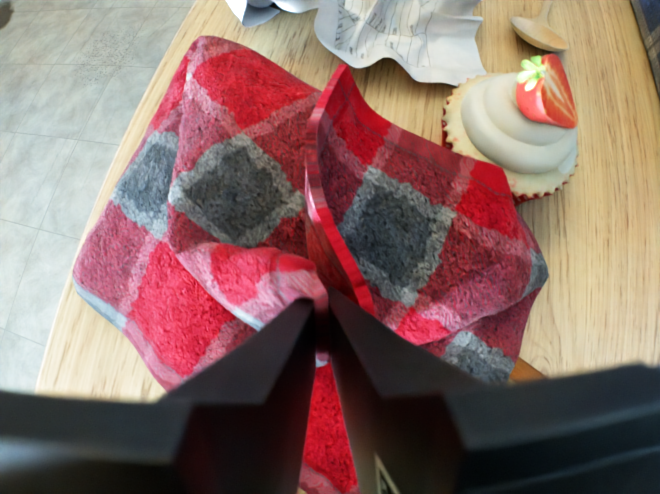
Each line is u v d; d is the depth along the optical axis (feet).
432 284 0.453
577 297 0.555
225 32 0.730
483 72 0.665
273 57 0.705
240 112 0.479
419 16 0.670
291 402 0.212
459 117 0.502
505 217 0.435
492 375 0.461
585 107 0.671
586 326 0.540
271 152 0.475
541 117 0.396
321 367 0.503
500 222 0.435
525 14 0.753
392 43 0.690
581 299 0.554
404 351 0.201
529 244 0.485
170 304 0.491
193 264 0.389
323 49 0.710
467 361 0.471
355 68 0.693
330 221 0.352
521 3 0.766
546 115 0.389
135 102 3.691
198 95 0.496
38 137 3.600
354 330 0.235
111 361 0.531
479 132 0.465
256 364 0.192
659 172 0.627
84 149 3.526
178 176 0.449
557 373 0.520
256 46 0.715
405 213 0.468
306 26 0.731
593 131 0.653
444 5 0.674
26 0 4.430
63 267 3.141
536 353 0.530
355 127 0.475
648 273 0.565
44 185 3.409
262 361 0.195
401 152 0.489
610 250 0.579
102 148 3.523
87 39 4.049
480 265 0.439
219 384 0.171
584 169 0.627
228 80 0.498
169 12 4.128
